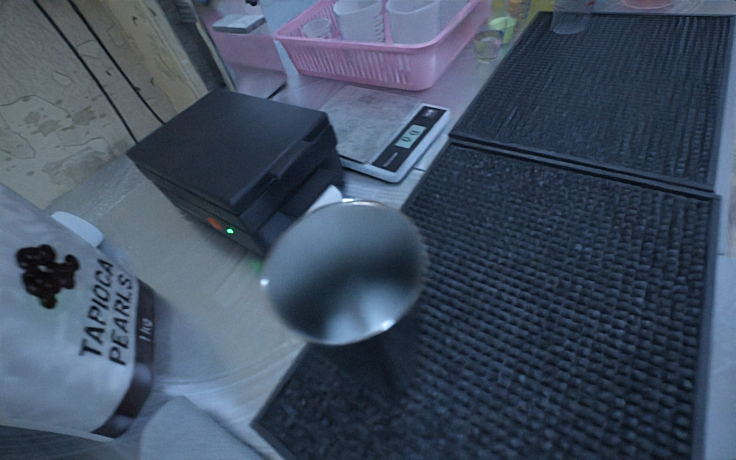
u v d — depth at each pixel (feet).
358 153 1.615
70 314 0.963
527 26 2.172
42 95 1.883
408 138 1.647
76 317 0.979
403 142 1.635
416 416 0.934
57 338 0.894
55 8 1.817
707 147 1.284
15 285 0.841
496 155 1.518
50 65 1.871
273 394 1.029
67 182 2.095
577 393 0.875
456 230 1.280
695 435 0.777
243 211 1.180
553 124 1.547
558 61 1.851
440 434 0.897
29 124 1.874
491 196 1.374
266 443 0.979
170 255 1.556
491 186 1.380
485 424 0.873
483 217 1.290
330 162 1.487
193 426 0.933
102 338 1.037
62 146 2.021
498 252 1.182
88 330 1.001
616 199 1.245
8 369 0.778
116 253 1.641
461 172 1.485
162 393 1.140
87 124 2.091
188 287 1.412
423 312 1.118
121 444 1.061
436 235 1.281
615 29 1.947
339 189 1.606
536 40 2.050
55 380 0.869
